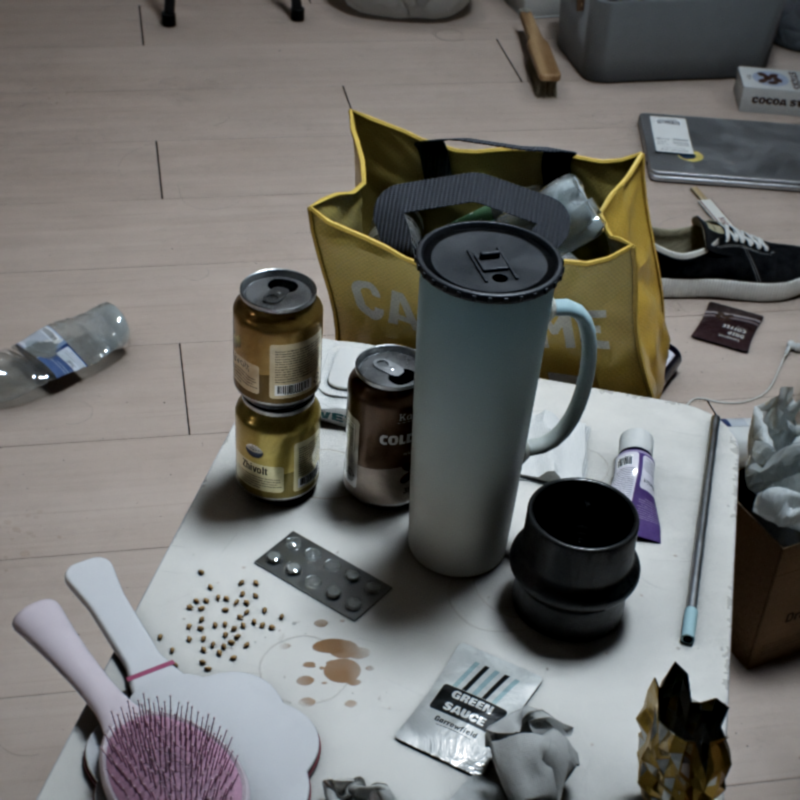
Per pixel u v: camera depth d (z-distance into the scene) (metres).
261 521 1.097
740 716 1.322
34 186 2.050
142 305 1.817
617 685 0.982
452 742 0.929
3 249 1.907
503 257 0.937
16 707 1.281
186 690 0.943
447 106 2.345
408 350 1.083
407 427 1.060
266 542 1.078
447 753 0.923
